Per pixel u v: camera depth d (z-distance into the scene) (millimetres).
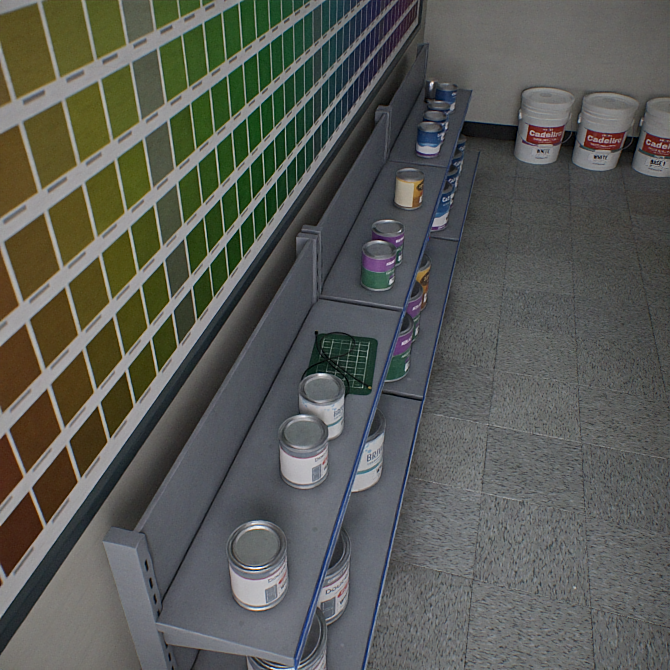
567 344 2656
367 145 2445
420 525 1952
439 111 3078
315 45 1838
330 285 2092
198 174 1244
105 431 1069
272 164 1648
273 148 1635
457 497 2036
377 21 2585
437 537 1920
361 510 1819
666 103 3921
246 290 1569
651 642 1692
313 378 1552
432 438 2231
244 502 1414
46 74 797
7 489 855
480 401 2381
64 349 922
